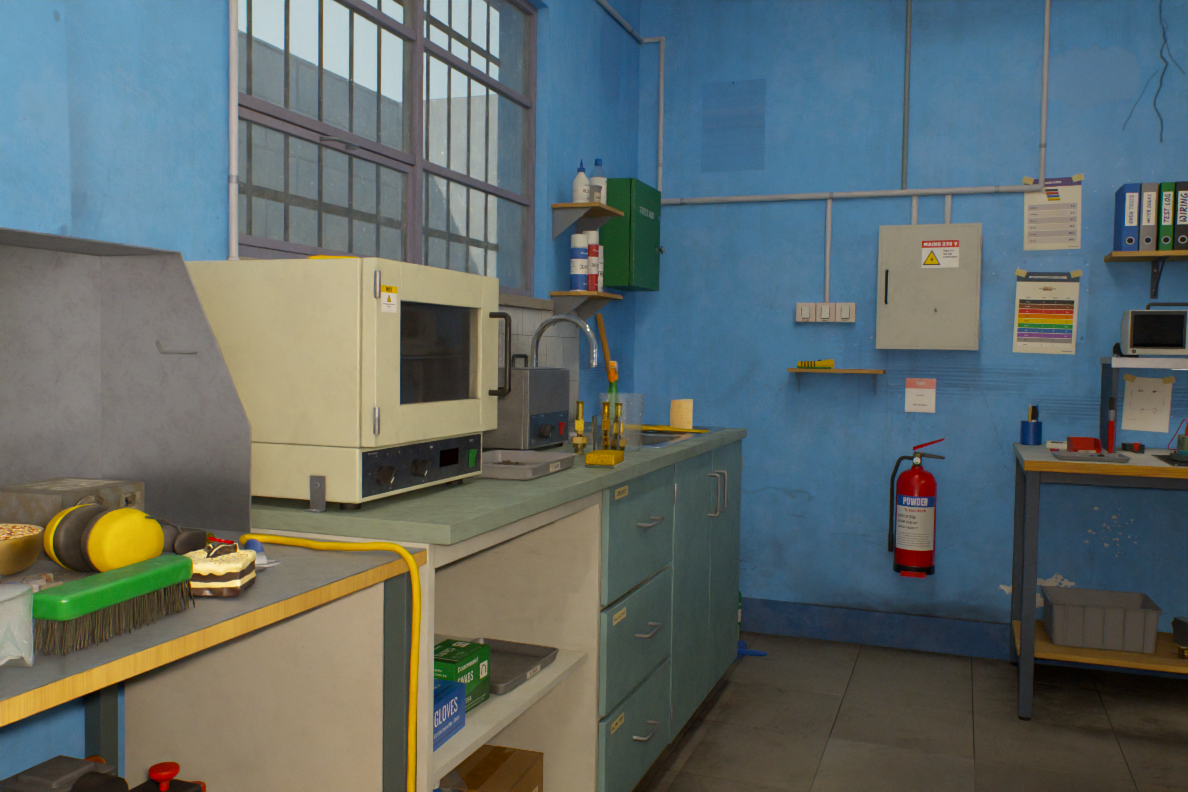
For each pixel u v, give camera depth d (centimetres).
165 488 156.7
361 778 150.5
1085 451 327.8
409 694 135.8
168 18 173.1
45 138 150.7
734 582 336.1
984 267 375.8
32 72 148.3
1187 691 345.2
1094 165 362.0
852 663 370.9
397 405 155.9
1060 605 336.2
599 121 375.5
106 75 161.0
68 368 154.4
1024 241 370.7
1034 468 307.9
